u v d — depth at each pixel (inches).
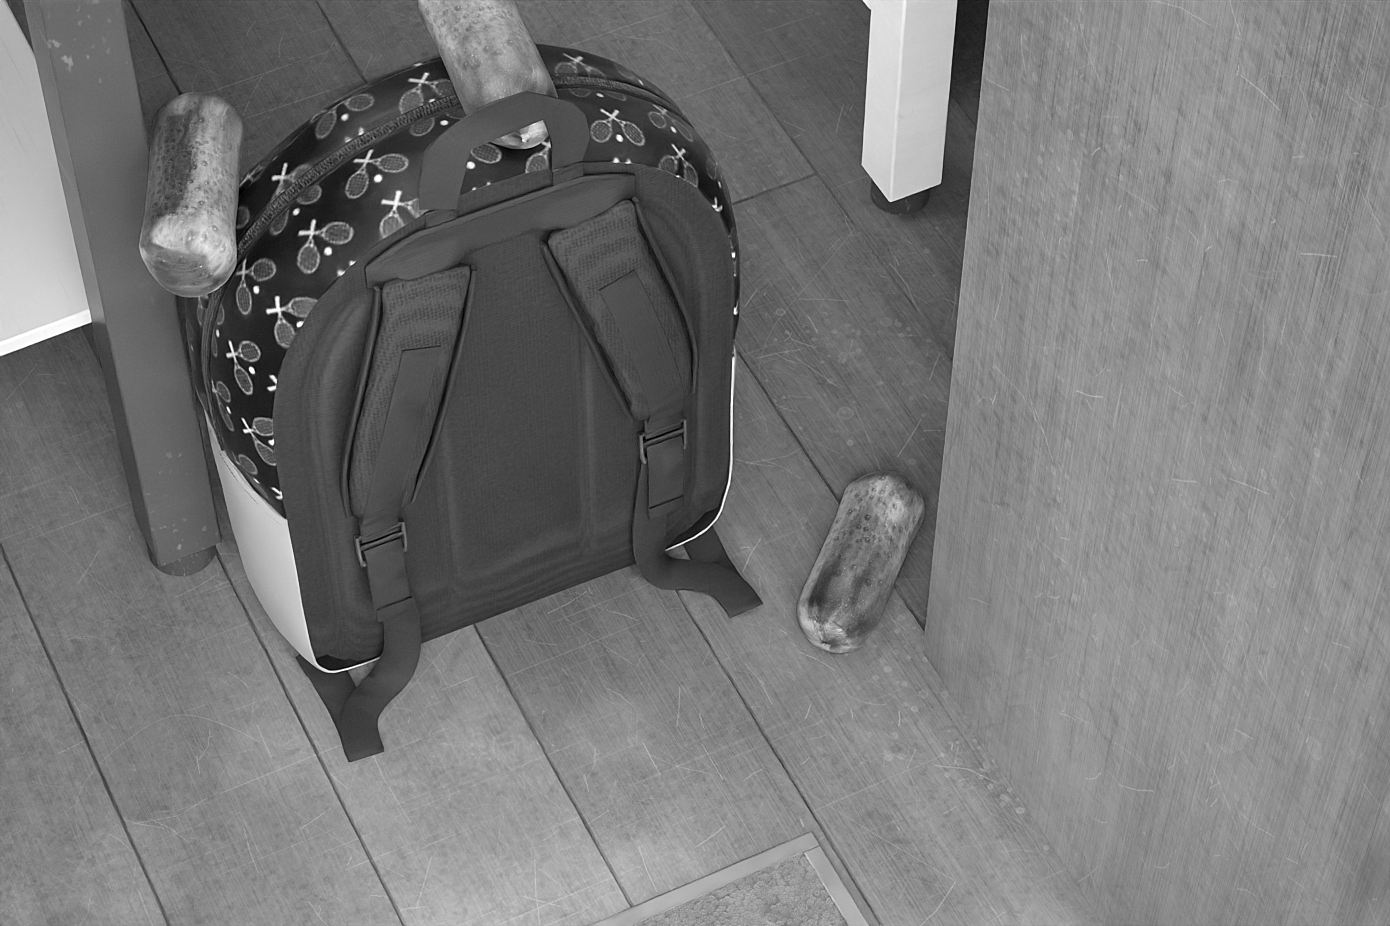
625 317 72.59
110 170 70.83
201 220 68.58
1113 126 60.09
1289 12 52.30
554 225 70.17
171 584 82.77
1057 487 69.05
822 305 89.03
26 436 86.01
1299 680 61.12
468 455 75.46
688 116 93.86
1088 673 71.21
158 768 79.06
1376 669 57.89
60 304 76.68
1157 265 60.49
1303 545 58.92
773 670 81.00
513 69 67.93
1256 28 53.54
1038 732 75.51
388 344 69.87
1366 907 58.72
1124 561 67.06
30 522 84.09
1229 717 64.84
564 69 71.54
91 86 68.68
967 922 76.19
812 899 76.46
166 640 81.60
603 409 76.52
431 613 79.93
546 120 67.91
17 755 79.30
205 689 80.61
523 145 68.58
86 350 88.01
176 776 78.90
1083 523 68.41
